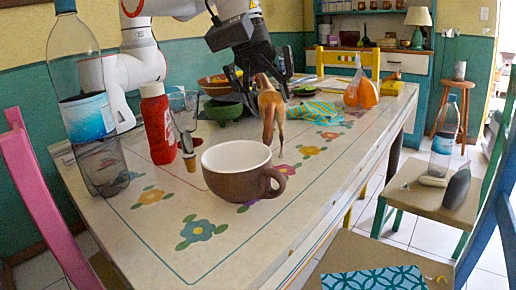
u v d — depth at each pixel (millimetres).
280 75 456
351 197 455
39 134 1113
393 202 802
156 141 483
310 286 537
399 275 521
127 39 658
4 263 976
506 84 3347
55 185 1217
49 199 265
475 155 1836
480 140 2094
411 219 1279
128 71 646
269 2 2293
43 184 257
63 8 296
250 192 343
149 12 393
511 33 3260
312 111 708
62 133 1211
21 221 1078
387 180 1240
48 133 1150
